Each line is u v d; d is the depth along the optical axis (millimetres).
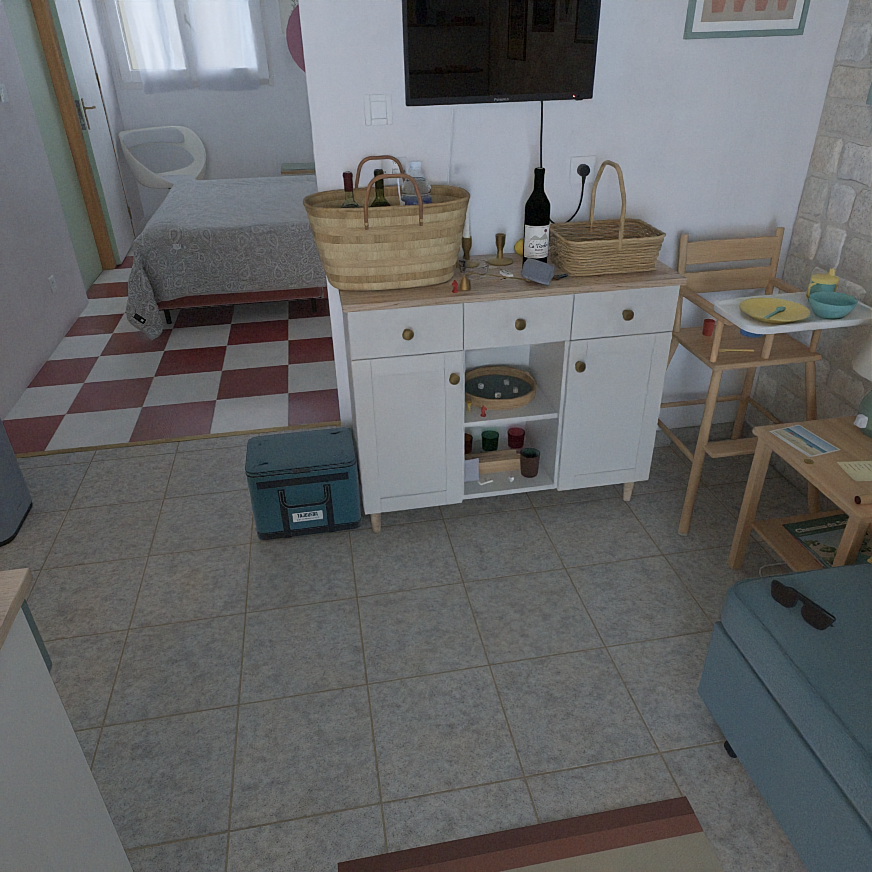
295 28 2040
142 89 5868
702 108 2241
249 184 4982
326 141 2093
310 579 2226
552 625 2035
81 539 2428
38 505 2609
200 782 1635
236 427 3089
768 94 2256
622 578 2201
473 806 1570
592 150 2245
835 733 1259
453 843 1495
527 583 2189
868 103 2100
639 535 2383
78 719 1792
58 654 1981
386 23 1971
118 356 3794
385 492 2292
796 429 1989
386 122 2088
